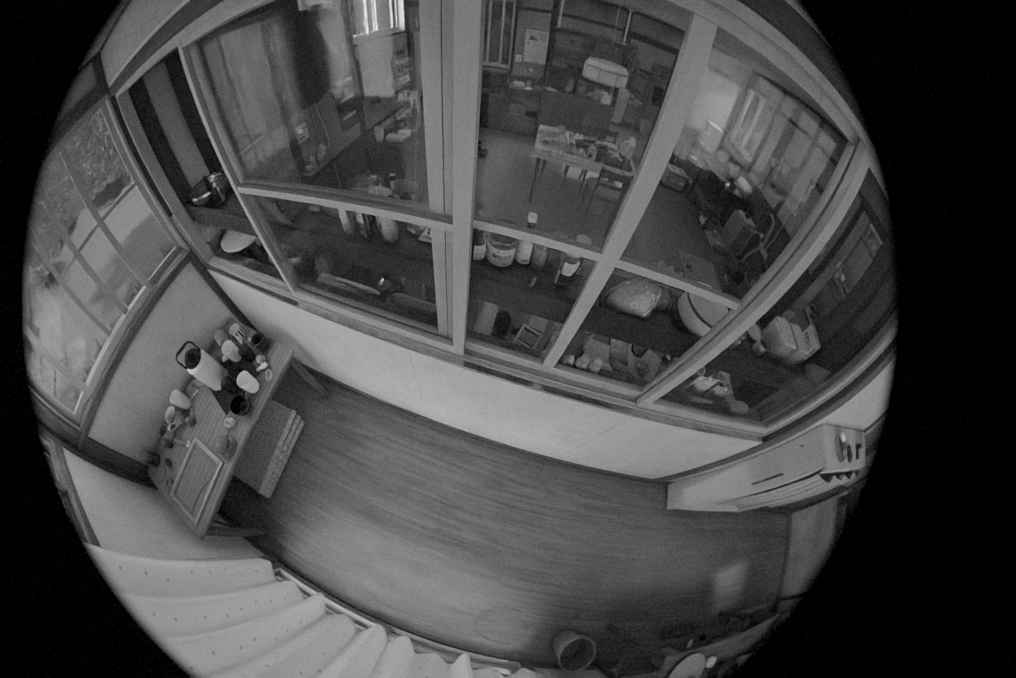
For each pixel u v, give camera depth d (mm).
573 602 1258
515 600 1297
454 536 1546
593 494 1676
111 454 726
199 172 1168
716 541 1314
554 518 1600
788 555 943
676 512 1523
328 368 1889
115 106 522
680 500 1445
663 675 475
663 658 567
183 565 568
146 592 285
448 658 1027
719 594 1033
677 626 985
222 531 1034
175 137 941
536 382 1043
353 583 1323
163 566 455
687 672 427
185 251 1222
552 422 1252
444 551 1488
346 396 2070
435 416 1835
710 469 1235
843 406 445
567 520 1587
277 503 1562
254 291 1306
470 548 1502
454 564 1441
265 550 1348
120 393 849
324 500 1622
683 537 1401
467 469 1801
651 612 1114
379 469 1778
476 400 1327
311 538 1461
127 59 345
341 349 1443
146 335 1027
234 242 1401
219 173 1203
